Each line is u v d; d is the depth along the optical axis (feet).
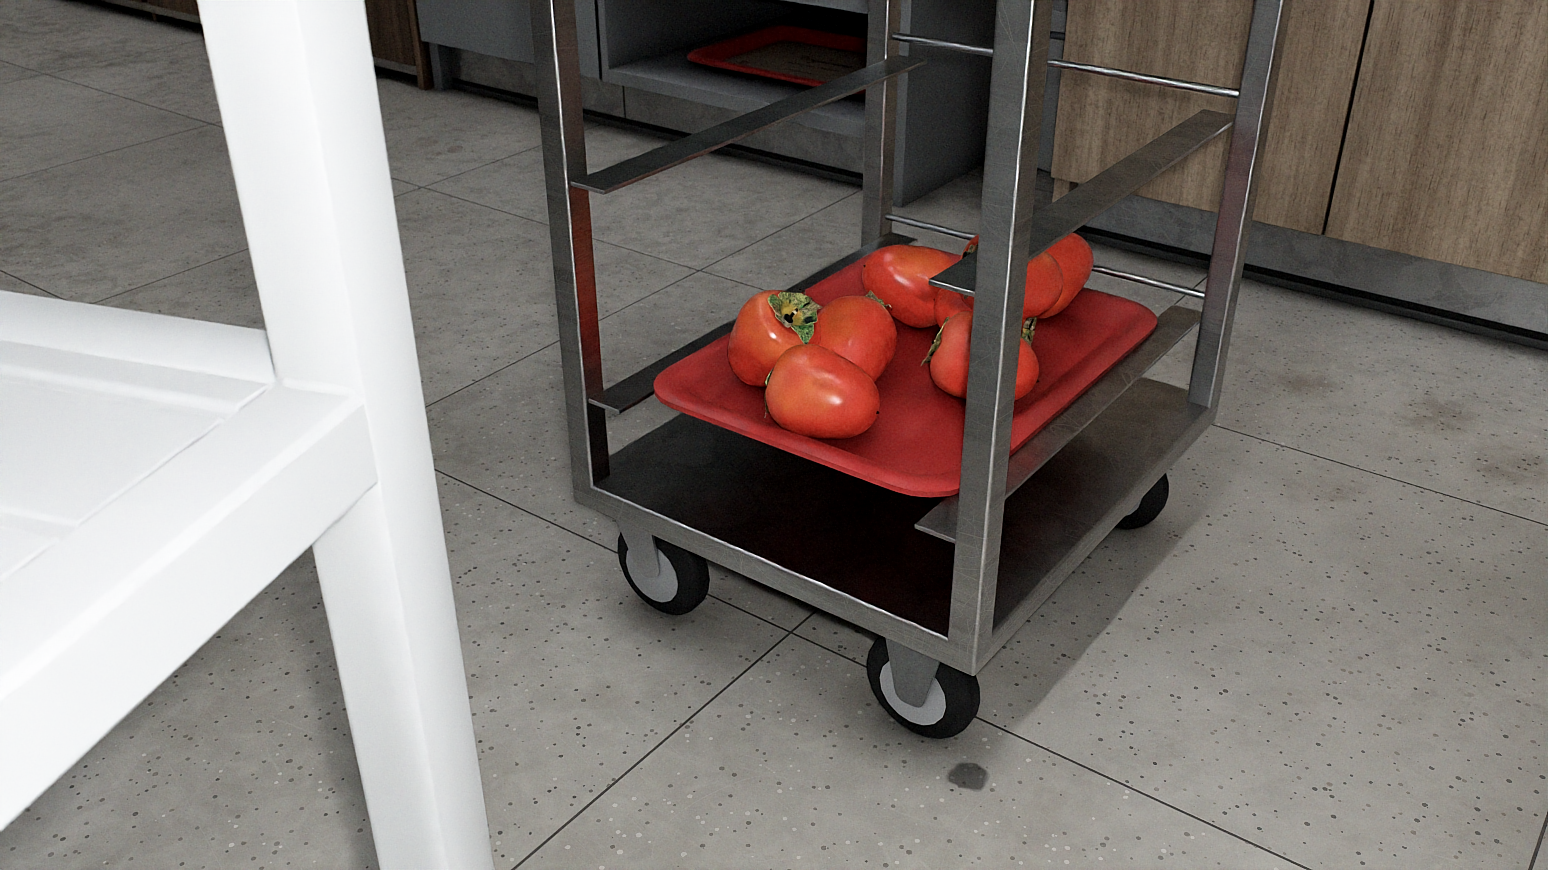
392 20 9.016
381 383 1.595
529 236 6.819
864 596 3.406
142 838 3.351
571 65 3.300
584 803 3.451
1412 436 5.062
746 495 3.816
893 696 3.618
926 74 6.957
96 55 9.924
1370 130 5.597
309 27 1.370
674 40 8.413
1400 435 5.069
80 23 10.790
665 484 3.867
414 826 1.926
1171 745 3.631
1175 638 4.025
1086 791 3.484
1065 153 6.466
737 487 3.853
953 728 3.549
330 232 1.468
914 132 7.034
